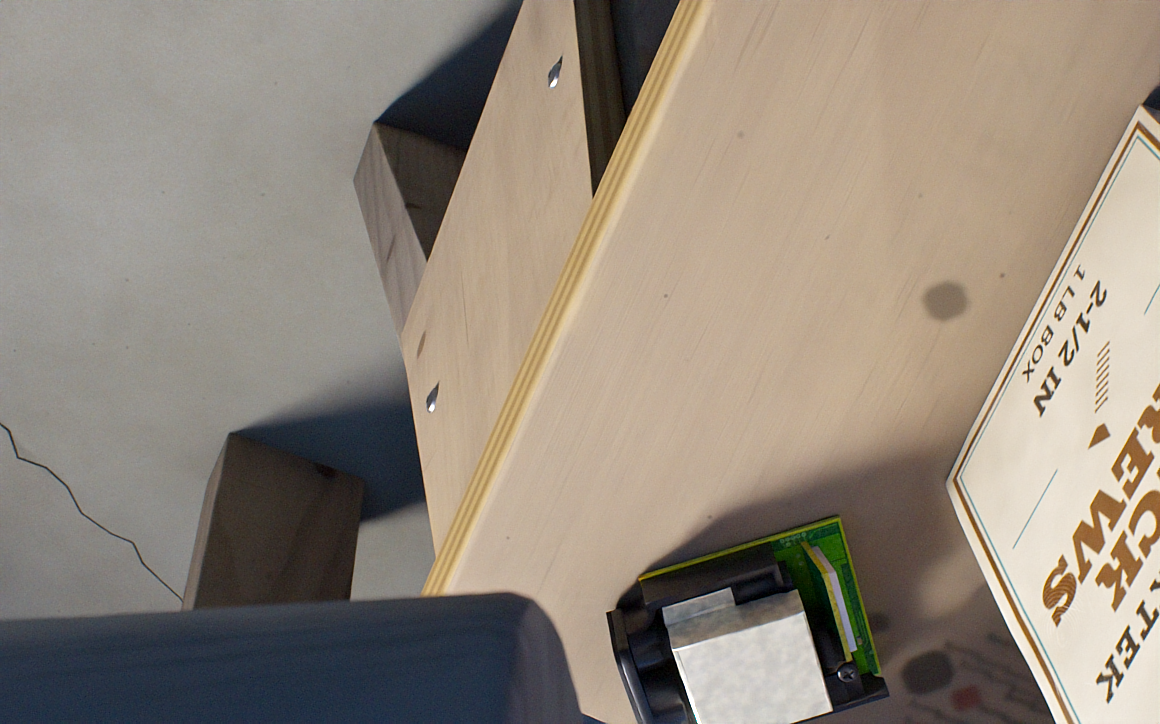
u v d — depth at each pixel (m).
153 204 1.122
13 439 1.184
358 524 1.187
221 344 1.167
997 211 0.350
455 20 1.088
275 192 1.126
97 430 1.187
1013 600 0.334
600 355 0.357
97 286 1.143
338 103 1.104
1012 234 0.353
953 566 0.386
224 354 1.170
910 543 0.382
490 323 0.553
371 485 1.221
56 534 1.218
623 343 0.356
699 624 0.371
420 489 1.225
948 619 0.392
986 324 0.361
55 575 1.232
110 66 1.081
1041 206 0.351
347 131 1.112
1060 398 0.339
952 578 0.387
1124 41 0.337
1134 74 0.340
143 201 1.121
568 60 0.550
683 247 0.348
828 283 0.354
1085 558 0.315
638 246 0.348
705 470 0.370
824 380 0.363
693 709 0.373
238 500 1.156
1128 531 0.305
